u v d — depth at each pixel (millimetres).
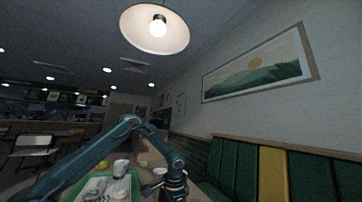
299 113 752
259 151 823
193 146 1725
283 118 822
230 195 887
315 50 748
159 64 2539
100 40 1857
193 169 1606
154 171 750
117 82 3941
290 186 625
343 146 578
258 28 1167
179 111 2475
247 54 1215
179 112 2464
